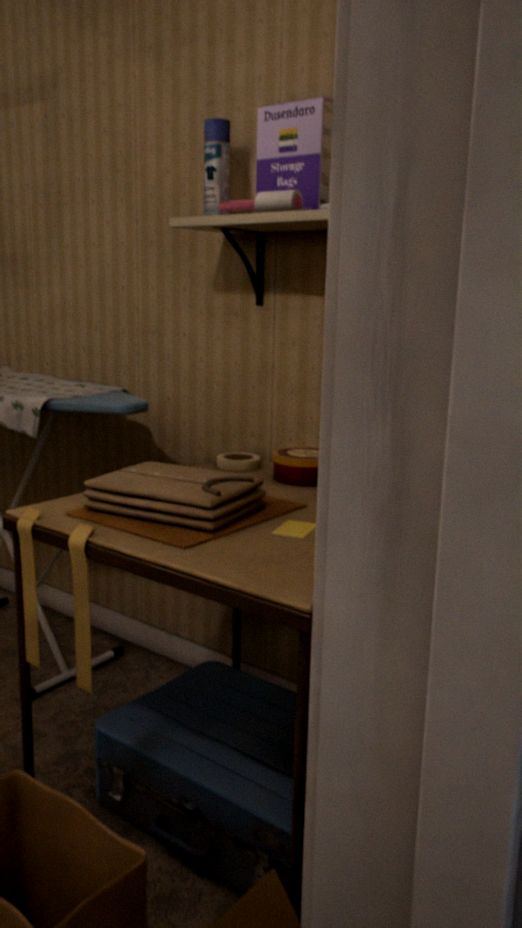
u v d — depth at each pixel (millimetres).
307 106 1780
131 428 2451
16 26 2483
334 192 274
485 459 238
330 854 318
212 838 1549
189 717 1779
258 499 1600
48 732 2069
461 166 240
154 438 2393
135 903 1064
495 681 248
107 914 1026
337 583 294
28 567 1542
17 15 2472
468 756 259
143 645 2566
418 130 246
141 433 2426
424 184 248
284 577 1231
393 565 278
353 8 253
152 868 1593
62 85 2395
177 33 2085
